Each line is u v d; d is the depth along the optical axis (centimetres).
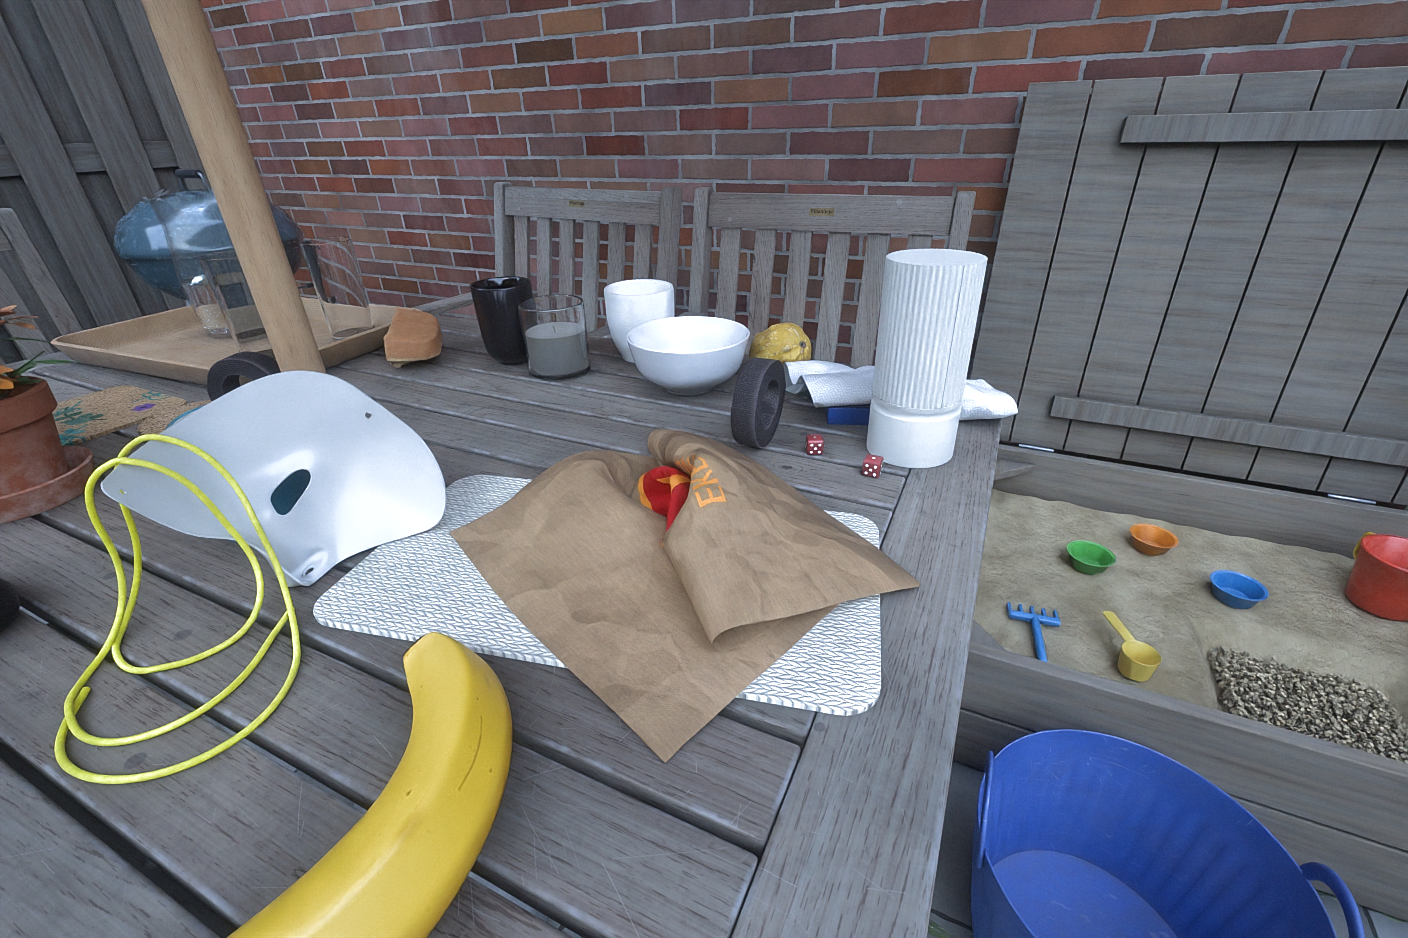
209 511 40.1
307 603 42.0
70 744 32.6
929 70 144.9
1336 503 134.0
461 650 32.4
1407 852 83.7
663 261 138.1
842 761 30.7
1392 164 115.3
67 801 32.1
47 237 214.2
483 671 32.0
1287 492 138.2
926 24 141.3
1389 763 80.6
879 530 48.0
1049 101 133.7
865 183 161.6
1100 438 151.8
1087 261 140.6
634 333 74.4
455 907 25.4
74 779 30.8
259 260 55.8
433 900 22.9
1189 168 127.7
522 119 195.9
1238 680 115.8
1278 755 85.0
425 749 26.5
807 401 70.5
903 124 152.0
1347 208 119.8
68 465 59.0
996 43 137.5
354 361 86.4
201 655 37.6
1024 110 136.1
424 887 22.8
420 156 219.7
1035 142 137.2
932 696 34.0
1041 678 95.8
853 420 64.4
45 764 31.7
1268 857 75.7
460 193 219.4
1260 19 118.9
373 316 100.3
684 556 38.1
